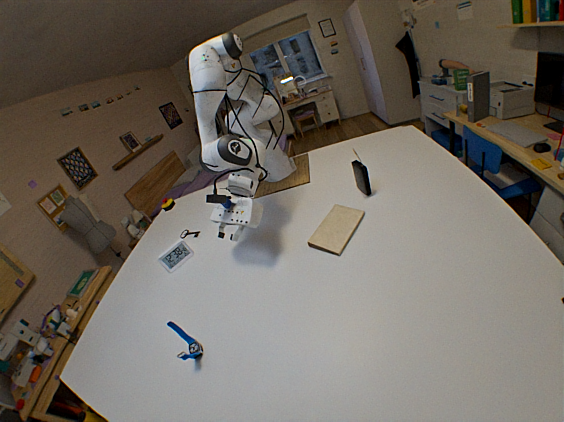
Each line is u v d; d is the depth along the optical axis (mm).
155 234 1159
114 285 894
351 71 3548
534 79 712
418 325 335
